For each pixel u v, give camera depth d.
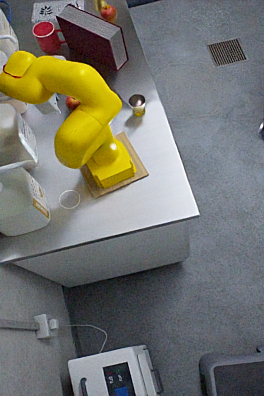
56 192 1.416
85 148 0.974
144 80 1.540
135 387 1.480
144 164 1.419
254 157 2.348
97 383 1.498
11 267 1.492
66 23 1.465
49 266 1.583
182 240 1.664
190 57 2.636
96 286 2.183
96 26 1.430
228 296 2.094
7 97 1.184
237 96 2.499
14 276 1.494
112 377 1.500
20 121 1.343
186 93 2.543
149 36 2.730
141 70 1.558
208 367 1.801
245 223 2.219
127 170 1.336
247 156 2.354
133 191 1.388
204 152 2.391
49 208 1.398
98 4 1.657
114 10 1.612
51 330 1.566
